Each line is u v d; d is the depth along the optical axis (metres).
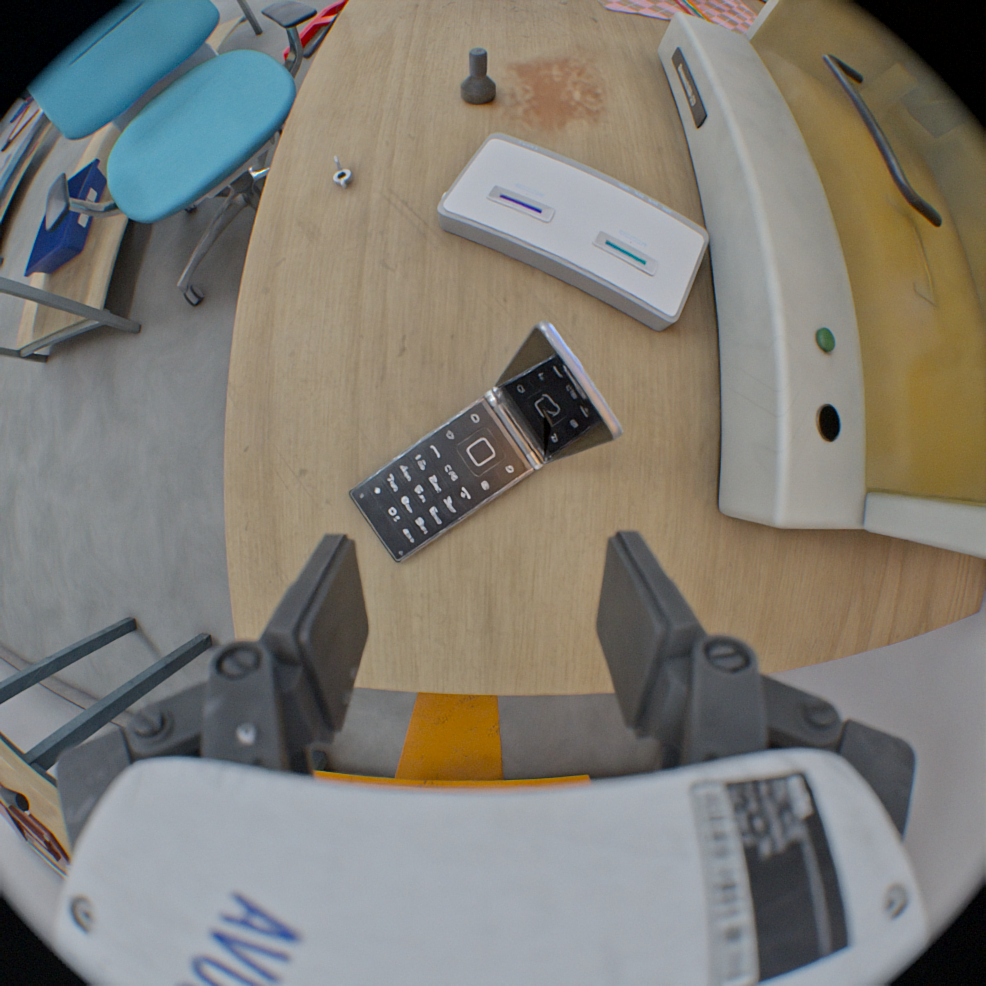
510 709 1.193
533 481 0.232
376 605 0.237
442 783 0.273
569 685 0.243
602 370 0.227
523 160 0.193
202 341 1.078
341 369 0.225
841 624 0.245
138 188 0.525
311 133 0.207
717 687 0.059
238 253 1.052
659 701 0.073
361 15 0.188
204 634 1.152
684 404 0.229
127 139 0.476
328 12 0.849
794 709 0.058
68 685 1.184
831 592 0.242
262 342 0.222
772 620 0.242
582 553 0.236
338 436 0.228
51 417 1.079
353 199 0.214
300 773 0.067
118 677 1.180
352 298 0.221
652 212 0.197
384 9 0.188
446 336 0.224
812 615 0.243
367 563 0.235
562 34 0.197
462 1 0.189
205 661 1.172
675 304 0.203
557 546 0.235
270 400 0.225
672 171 0.213
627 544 0.097
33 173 0.874
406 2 0.187
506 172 0.194
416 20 0.192
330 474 0.230
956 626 0.296
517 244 0.201
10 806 0.253
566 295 0.222
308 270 0.218
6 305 0.999
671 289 0.202
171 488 1.118
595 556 0.236
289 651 0.071
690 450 0.231
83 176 0.695
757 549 0.238
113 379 1.078
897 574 0.243
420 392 0.227
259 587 0.235
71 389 1.073
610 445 0.231
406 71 0.201
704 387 0.228
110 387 1.080
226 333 1.078
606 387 0.228
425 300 0.222
